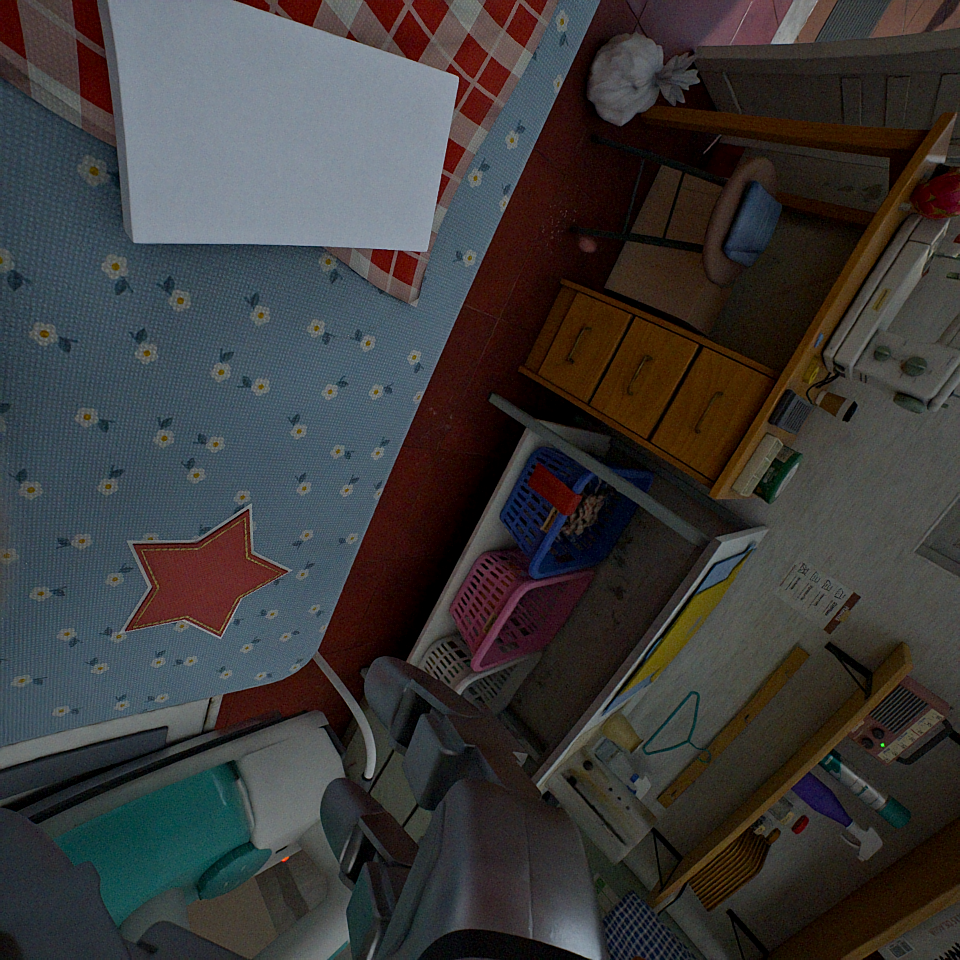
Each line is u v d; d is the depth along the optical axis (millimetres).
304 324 193
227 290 167
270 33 113
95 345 148
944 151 936
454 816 99
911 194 953
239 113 120
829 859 1332
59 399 149
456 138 185
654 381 1319
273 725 330
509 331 1519
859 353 1058
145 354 160
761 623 1519
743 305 1588
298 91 125
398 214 165
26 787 231
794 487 1472
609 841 1286
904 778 1228
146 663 231
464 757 135
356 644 1933
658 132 1428
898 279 1008
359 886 145
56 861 82
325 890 2083
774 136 1104
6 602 171
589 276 1607
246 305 174
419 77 142
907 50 990
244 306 174
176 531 205
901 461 1272
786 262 1490
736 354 1169
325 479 243
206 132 117
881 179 1305
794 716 1428
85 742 244
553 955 66
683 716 1674
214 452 198
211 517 213
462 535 1976
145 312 153
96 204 128
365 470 257
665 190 1514
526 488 1579
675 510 1742
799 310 1465
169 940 74
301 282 182
